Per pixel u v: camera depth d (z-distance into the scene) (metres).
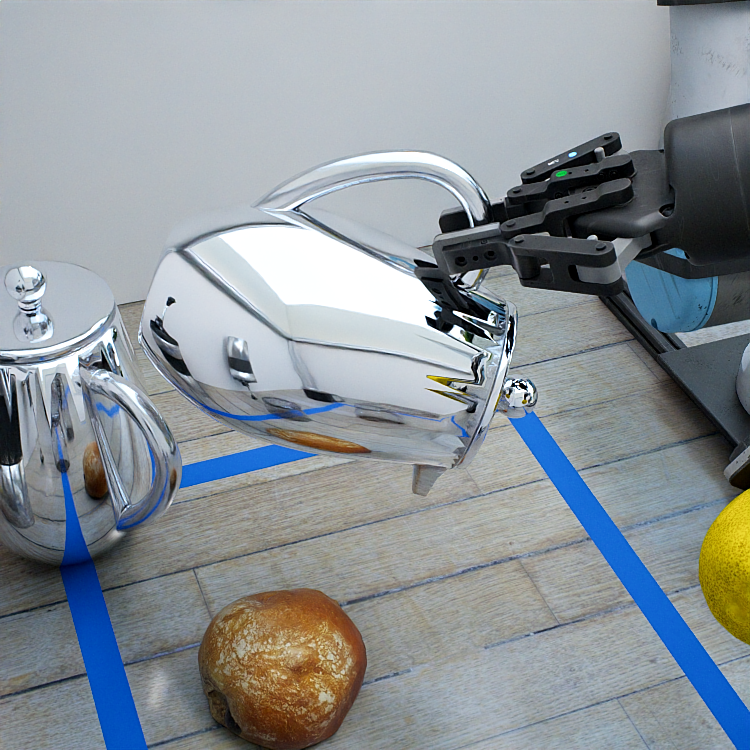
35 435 0.732
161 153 1.002
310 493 0.901
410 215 1.131
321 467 0.922
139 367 0.789
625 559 0.858
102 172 0.993
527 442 0.949
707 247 0.609
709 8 0.756
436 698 0.764
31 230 1.001
